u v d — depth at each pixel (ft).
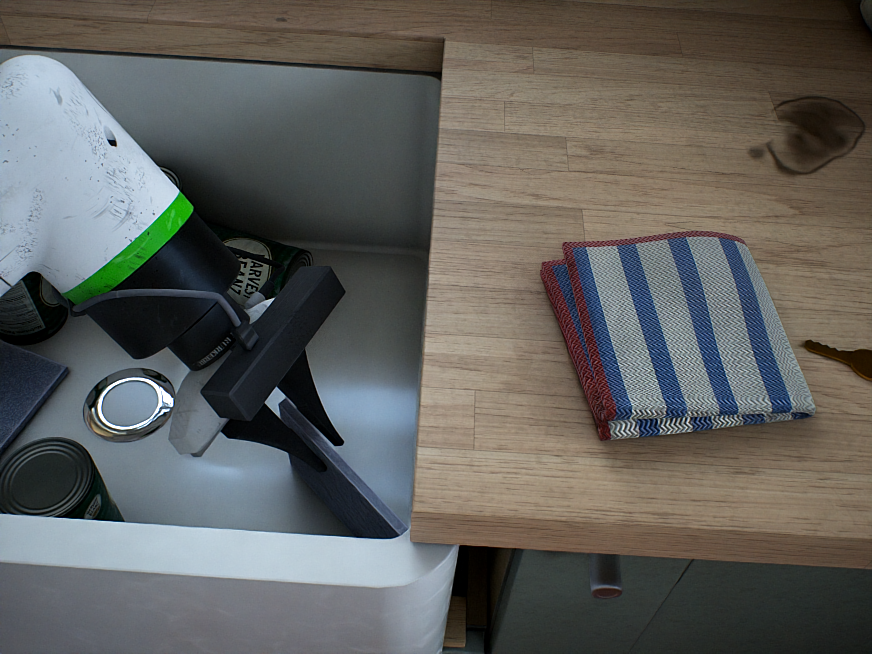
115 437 2.479
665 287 1.678
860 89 2.298
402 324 2.813
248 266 2.654
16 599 1.614
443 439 1.524
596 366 1.552
